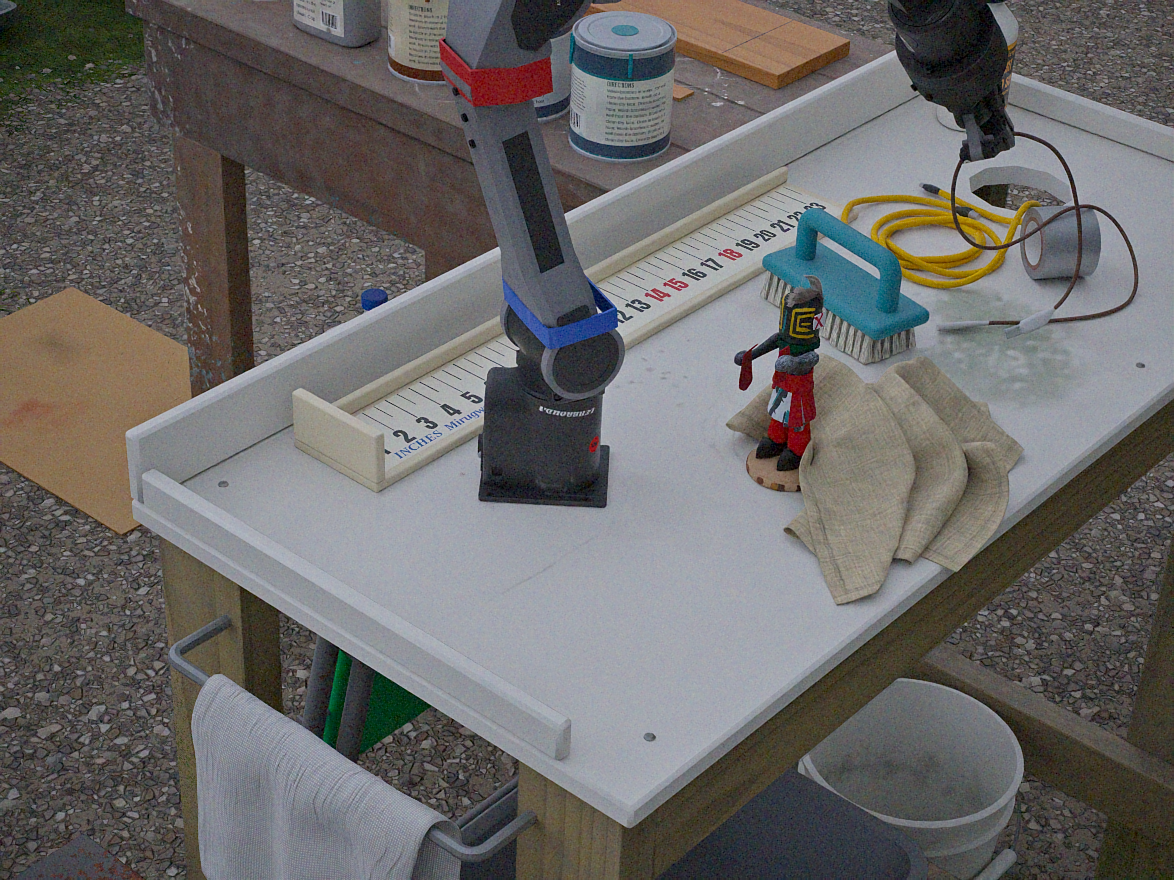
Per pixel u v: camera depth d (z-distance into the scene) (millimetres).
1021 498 1652
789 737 1528
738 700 1442
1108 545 3156
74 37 4504
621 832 1388
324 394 1707
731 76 2473
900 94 2221
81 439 3268
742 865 2184
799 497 1641
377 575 1539
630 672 1462
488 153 1450
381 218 2500
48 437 3269
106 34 4523
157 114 2707
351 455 1624
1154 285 1938
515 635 1490
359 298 3660
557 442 1596
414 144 2410
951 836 2331
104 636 2891
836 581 1549
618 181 2242
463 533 1585
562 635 1492
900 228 1994
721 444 1697
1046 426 1737
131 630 2904
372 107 2418
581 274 1526
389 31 2422
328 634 1499
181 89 2654
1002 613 3012
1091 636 2977
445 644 1431
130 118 4197
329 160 2520
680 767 1386
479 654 1471
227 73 2581
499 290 1829
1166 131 2139
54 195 3922
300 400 1639
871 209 2038
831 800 2084
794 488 1643
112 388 3389
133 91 4299
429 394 1724
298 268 3736
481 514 1606
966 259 1952
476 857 1408
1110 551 3144
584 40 2237
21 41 4476
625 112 2244
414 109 2373
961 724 2501
